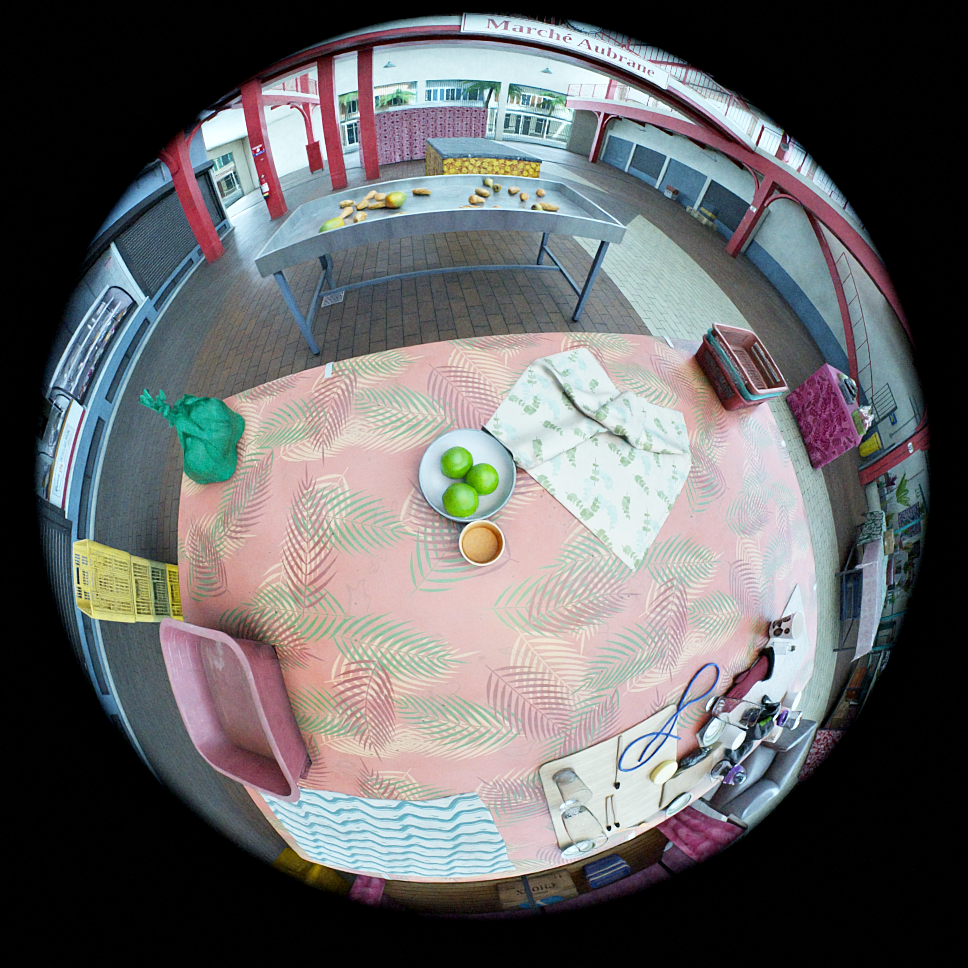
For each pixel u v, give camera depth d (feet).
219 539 1.438
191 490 1.527
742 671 1.264
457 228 3.669
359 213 3.616
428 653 1.365
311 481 1.665
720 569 1.610
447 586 1.515
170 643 0.769
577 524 1.690
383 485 1.696
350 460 1.737
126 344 4.624
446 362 2.058
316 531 1.556
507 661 1.375
